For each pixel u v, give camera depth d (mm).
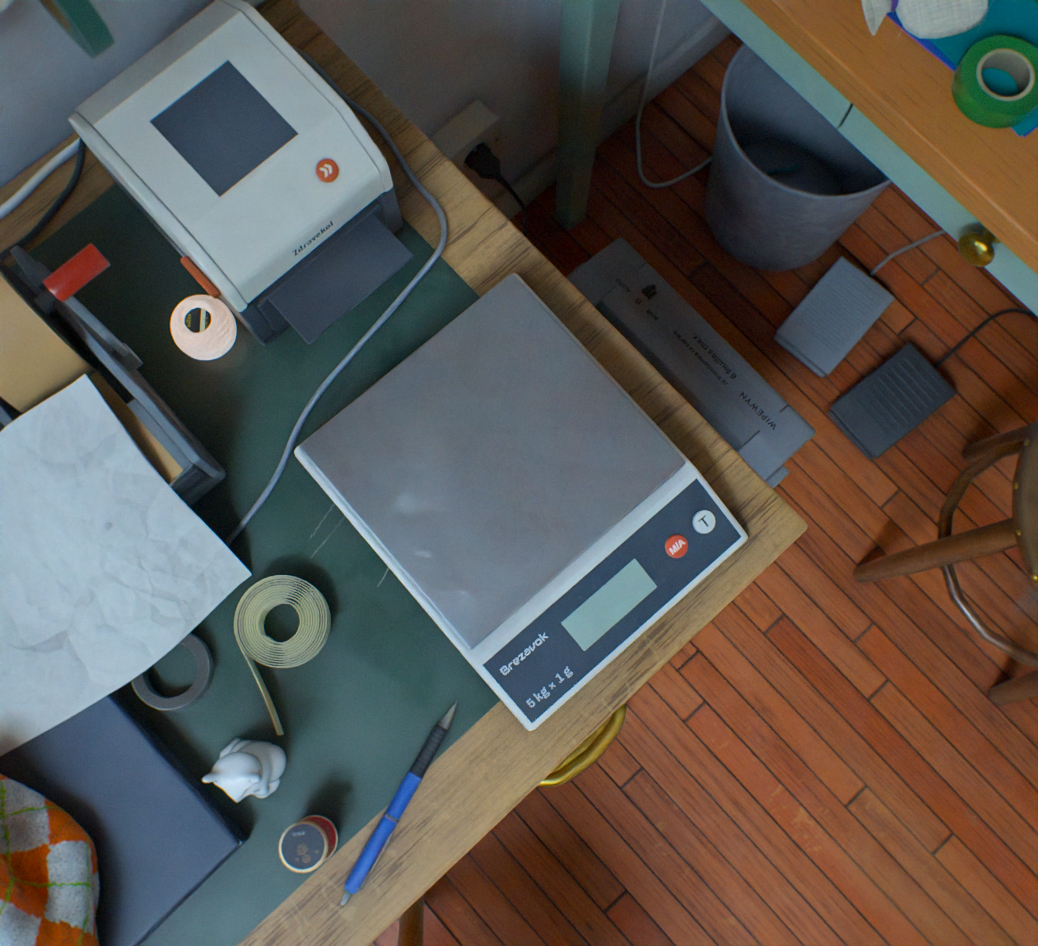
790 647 1431
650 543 677
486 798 670
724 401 1150
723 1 889
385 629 692
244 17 642
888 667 1425
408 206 755
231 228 624
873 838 1379
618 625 675
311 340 672
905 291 1536
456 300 740
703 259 1547
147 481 645
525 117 1361
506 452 675
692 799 1390
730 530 689
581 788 1393
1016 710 1413
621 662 688
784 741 1406
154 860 641
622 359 731
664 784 1394
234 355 732
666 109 1598
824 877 1369
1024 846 1377
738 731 1408
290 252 650
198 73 635
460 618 653
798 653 1429
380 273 681
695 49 1570
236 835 651
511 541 663
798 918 1359
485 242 749
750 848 1377
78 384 646
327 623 681
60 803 648
